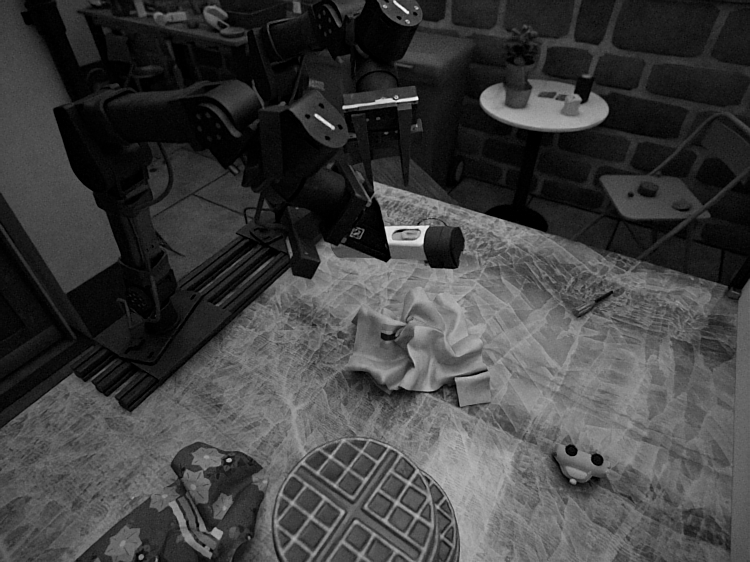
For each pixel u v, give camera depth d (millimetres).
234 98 497
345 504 515
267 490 725
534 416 814
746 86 2120
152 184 3142
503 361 902
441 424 805
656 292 1037
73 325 2176
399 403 836
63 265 1879
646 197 2124
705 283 1056
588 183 2761
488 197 2973
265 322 985
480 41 2618
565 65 2458
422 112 2463
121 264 781
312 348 932
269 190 534
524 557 652
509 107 2235
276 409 830
